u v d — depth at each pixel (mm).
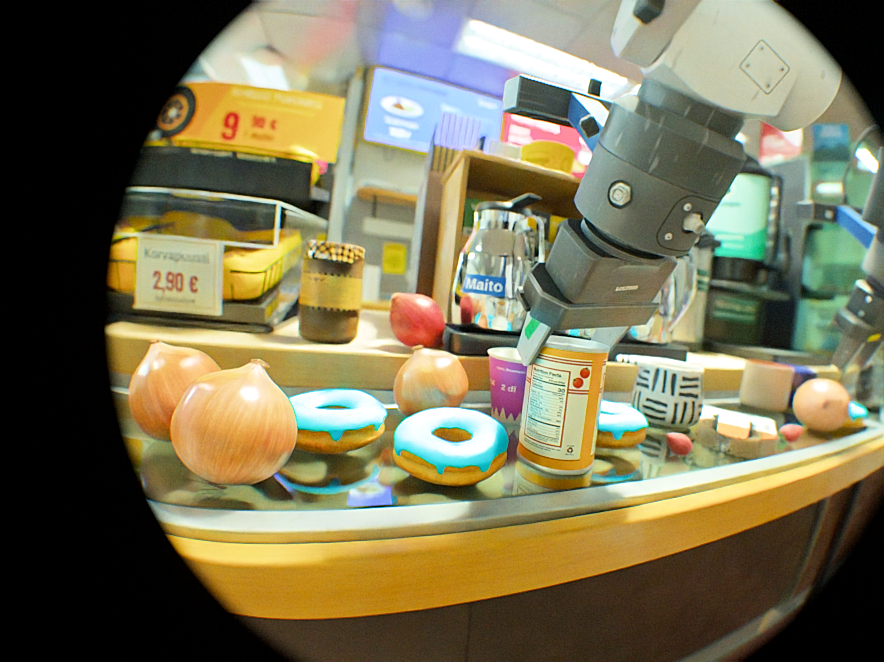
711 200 196
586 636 617
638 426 360
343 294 432
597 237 234
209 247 376
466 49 2087
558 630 589
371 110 2317
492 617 535
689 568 703
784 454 379
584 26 1782
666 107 179
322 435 268
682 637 737
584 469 303
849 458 386
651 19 135
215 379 199
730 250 913
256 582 159
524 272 496
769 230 889
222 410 188
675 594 698
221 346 356
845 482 385
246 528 175
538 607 567
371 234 2476
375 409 308
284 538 181
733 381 655
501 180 683
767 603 883
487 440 271
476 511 231
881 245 356
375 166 2441
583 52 1994
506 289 481
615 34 178
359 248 447
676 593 699
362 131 2383
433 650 503
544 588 566
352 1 1669
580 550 232
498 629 542
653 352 583
